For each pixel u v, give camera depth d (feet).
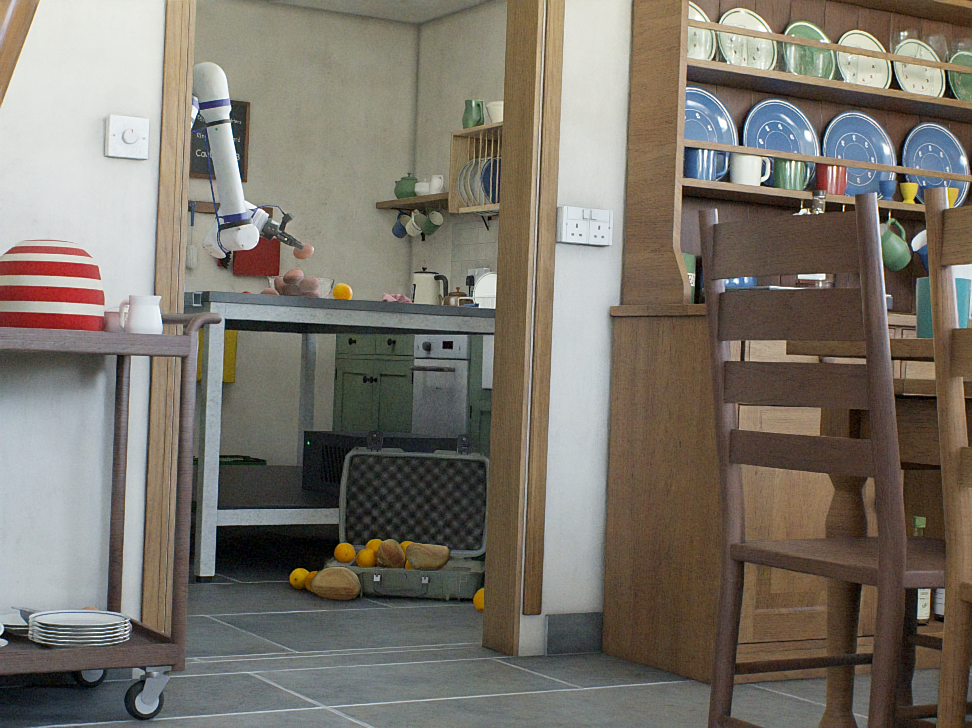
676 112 13.378
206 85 19.836
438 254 27.136
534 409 13.529
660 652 13.176
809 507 12.994
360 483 17.971
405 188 26.980
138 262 11.918
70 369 11.687
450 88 26.993
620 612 13.657
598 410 13.884
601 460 13.906
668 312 13.165
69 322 10.392
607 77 13.877
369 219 27.596
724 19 14.289
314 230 27.111
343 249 27.372
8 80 3.878
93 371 11.769
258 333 26.658
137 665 10.462
